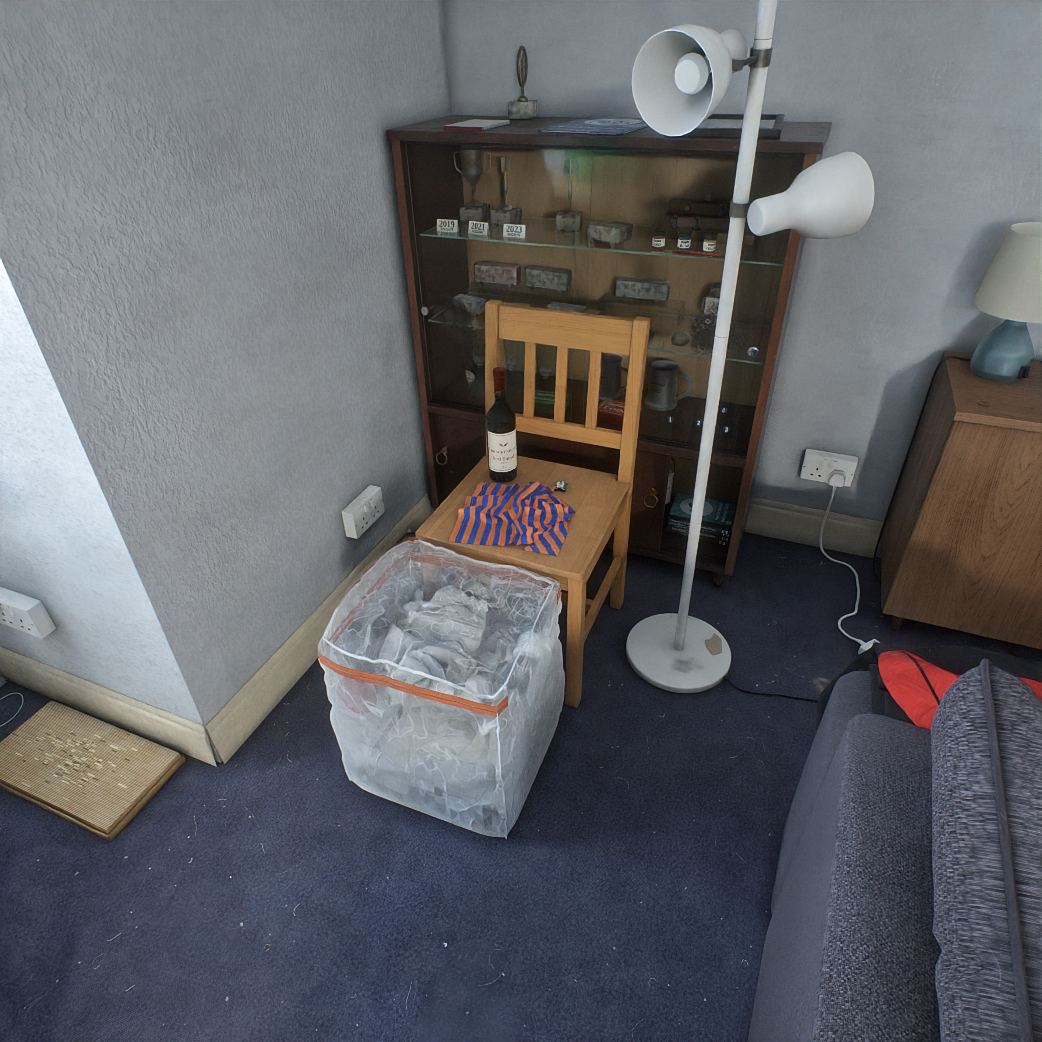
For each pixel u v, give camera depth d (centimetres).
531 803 155.4
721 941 131.2
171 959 130.7
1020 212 162.4
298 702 180.2
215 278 134.5
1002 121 155.0
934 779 76.5
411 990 125.7
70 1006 124.7
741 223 115.3
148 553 133.3
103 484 121.3
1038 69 148.3
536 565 153.5
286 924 135.4
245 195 137.1
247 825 152.5
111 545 130.2
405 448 216.3
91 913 137.9
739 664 187.6
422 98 185.8
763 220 110.1
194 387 135.3
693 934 132.3
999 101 153.4
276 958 130.5
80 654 163.2
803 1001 74.1
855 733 91.8
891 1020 63.1
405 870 143.6
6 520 141.2
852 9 154.6
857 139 166.9
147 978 128.2
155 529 133.7
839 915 72.5
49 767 161.8
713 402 137.6
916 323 183.3
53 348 108.3
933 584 179.2
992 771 72.8
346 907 137.8
